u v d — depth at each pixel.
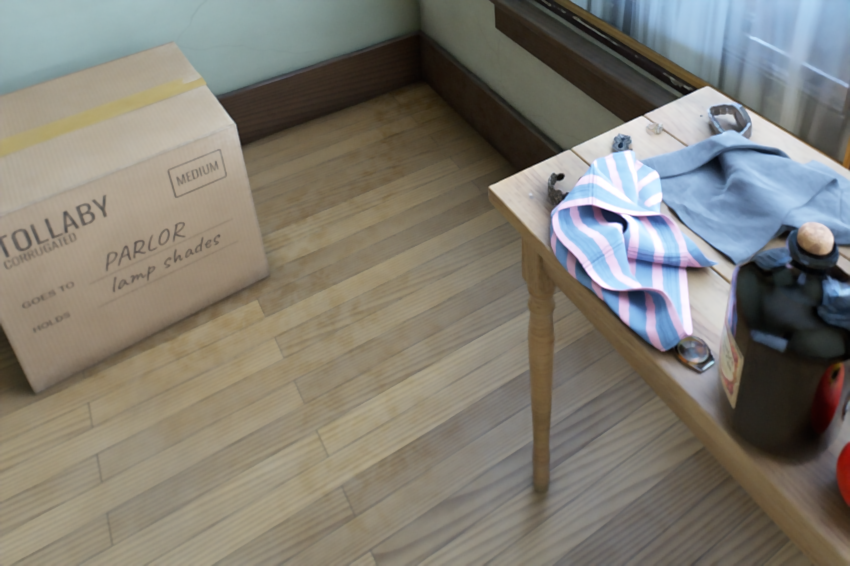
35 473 1.247
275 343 1.462
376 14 2.124
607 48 1.467
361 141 2.027
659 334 0.720
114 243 1.364
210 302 1.543
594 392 1.353
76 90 1.548
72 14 1.673
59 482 1.233
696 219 0.878
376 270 1.621
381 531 1.155
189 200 1.427
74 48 1.703
